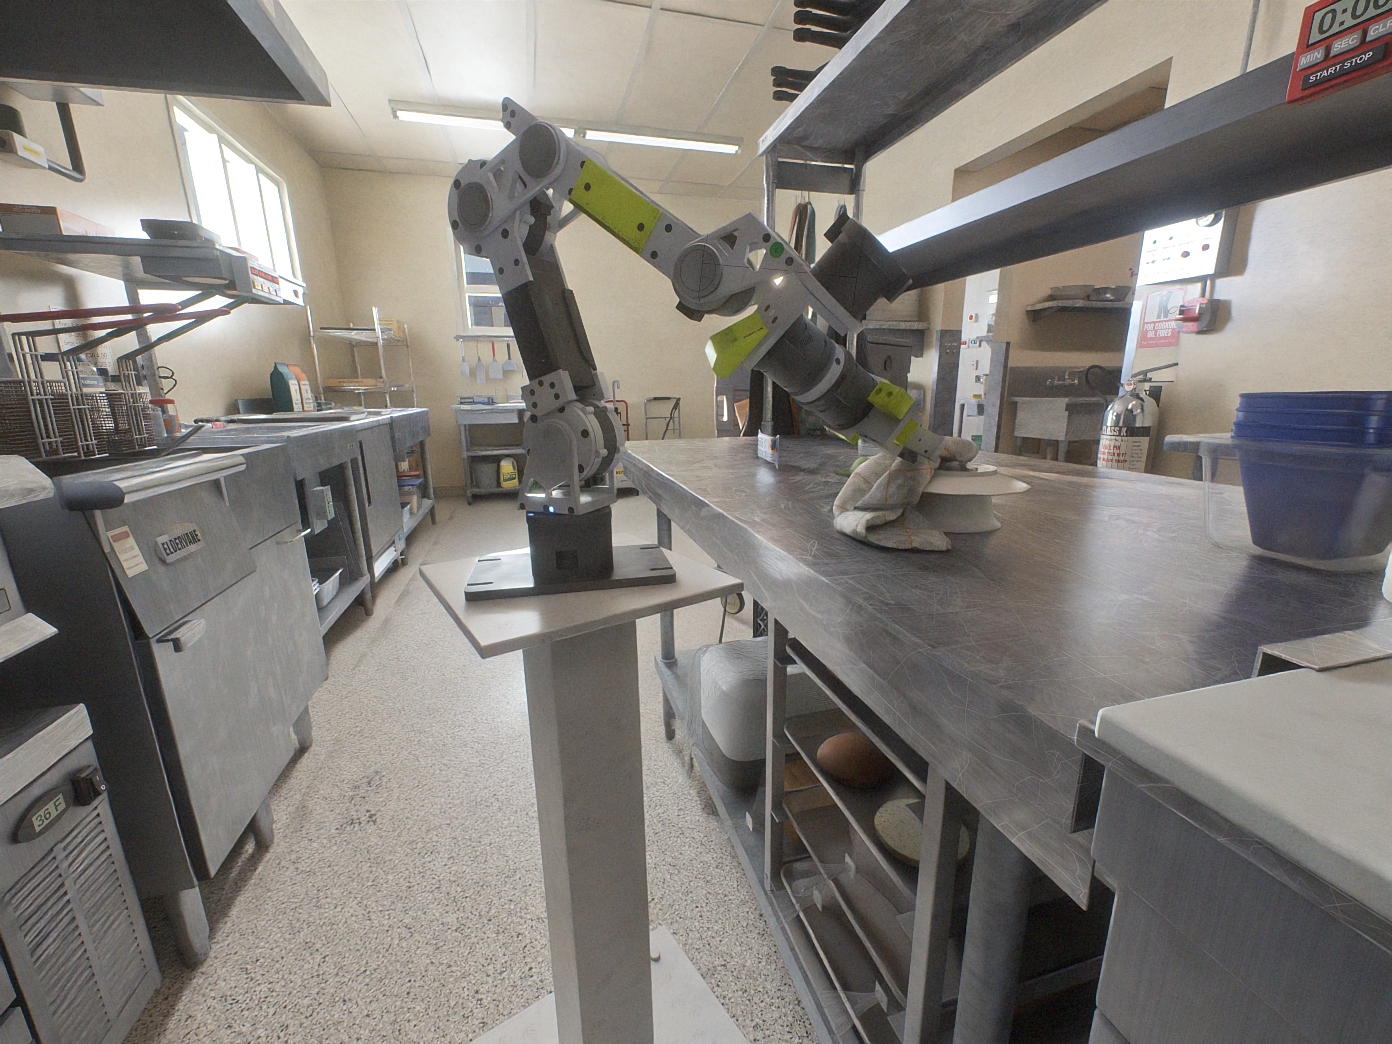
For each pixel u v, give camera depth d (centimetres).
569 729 62.8
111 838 81.6
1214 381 212.5
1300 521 48.7
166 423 198.7
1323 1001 17.2
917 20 107.5
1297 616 38.6
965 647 34.6
